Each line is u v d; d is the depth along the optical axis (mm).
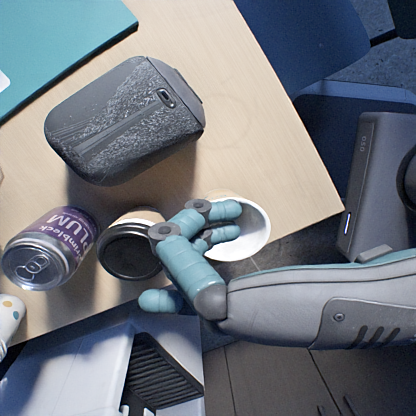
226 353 1225
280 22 556
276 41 568
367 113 483
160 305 146
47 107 326
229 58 320
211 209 151
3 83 305
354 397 823
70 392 468
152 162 276
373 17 950
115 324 618
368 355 932
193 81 327
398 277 93
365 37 561
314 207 387
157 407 662
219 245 331
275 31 562
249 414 917
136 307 663
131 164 266
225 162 361
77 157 254
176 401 658
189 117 252
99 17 290
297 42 569
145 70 233
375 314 91
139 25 303
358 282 96
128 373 615
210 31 309
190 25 306
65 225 298
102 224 379
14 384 555
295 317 97
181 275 117
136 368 646
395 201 484
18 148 340
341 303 93
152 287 415
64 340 641
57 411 435
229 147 355
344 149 860
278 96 337
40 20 286
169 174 362
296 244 1236
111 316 657
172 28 306
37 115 328
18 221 371
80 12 286
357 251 515
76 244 291
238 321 103
